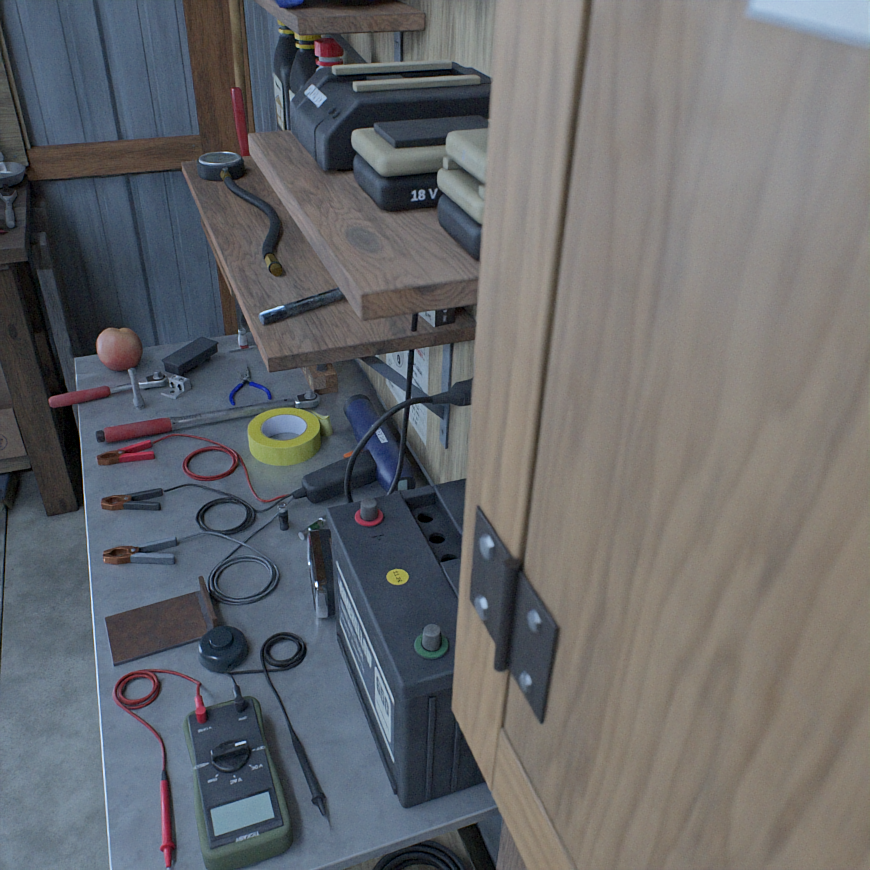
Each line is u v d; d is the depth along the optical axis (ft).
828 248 0.460
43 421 7.636
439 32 3.075
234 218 4.069
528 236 0.792
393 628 2.608
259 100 7.538
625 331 0.666
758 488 0.551
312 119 2.233
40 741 6.161
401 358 4.271
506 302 0.866
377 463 4.158
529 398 0.856
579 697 0.876
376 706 2.898
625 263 0.648
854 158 0.433
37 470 7.881
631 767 0.794
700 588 0.634
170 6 7.710
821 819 0.552
